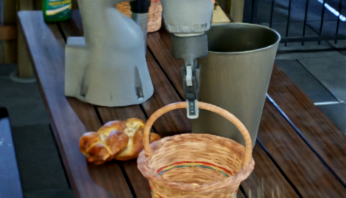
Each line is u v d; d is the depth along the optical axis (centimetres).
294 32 545.6
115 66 247.6
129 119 230.4
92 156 217.1
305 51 516.4
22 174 361.8
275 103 259.8
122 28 246.0
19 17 312.5
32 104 423.9
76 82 252.2
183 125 241.9
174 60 285.3
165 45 297.1
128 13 302.9
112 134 218.5
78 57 250.4
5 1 439.6
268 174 219.8
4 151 285.5
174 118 245.5
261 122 247.3
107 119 242.0
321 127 247.0
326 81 476.7
